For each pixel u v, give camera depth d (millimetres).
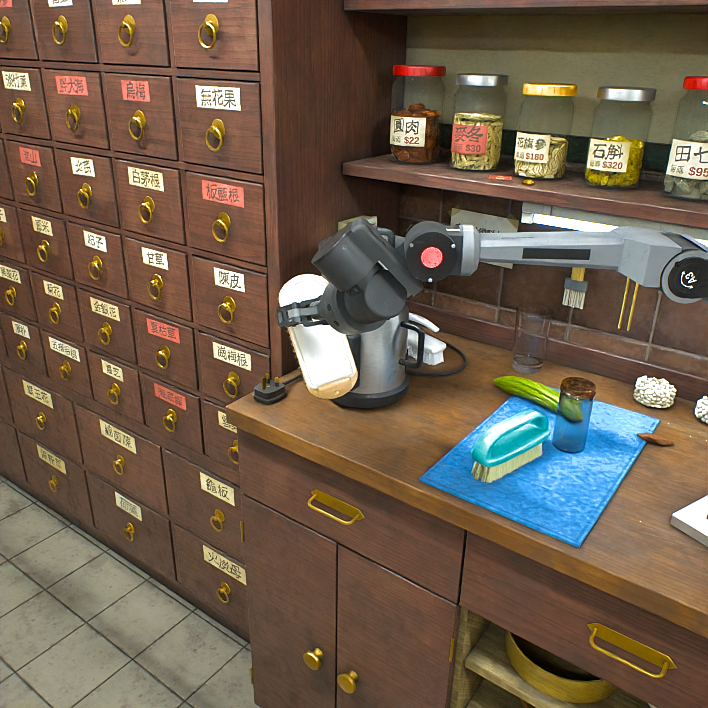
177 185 1300
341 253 717
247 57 1095
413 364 1147
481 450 963
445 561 1018
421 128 1237
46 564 2026
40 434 2043
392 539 1072
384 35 1285
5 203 1721
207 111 1188
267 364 1314
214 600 1741
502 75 1151
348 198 1327
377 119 1336
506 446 996
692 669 827
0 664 1699
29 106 1510
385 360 1141
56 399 1903
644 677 873
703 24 1050
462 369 1331
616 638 877
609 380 1305
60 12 1339
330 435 1101
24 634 1786
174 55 1197
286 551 1255
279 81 1094
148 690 1639
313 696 1363
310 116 1175
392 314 751
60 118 1455
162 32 1190
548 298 1352
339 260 719
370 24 1243
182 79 1199
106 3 1251
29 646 1751
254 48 1081
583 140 1213
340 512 1126
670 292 714
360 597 1168
